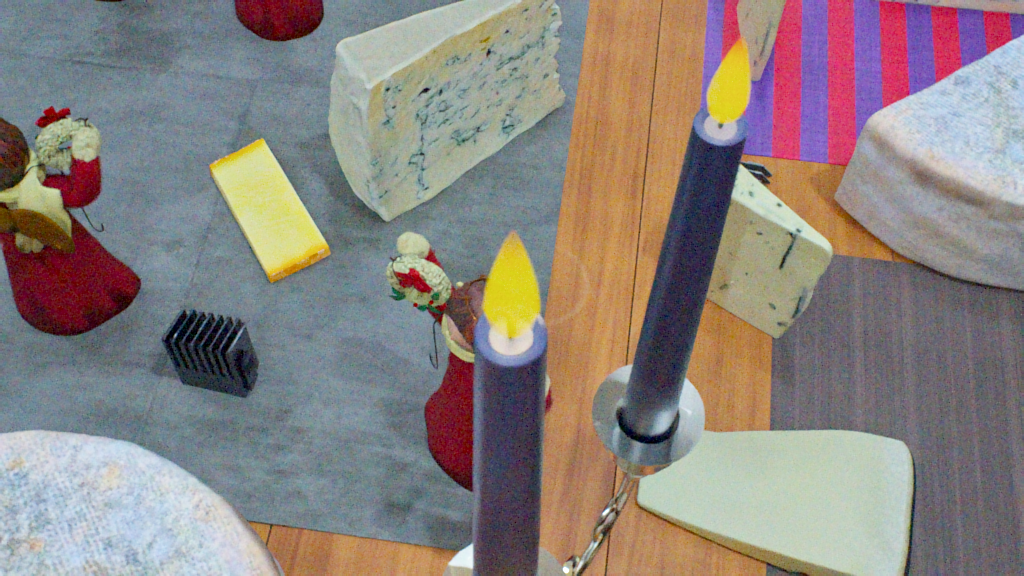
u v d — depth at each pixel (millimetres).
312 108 831
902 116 715
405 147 738
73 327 730
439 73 709
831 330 742
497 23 713
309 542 669
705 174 323
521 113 806
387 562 663
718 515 662
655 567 662
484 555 326
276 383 719
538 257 767
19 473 592
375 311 745
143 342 733
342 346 732
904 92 843
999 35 873
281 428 703
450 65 711
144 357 727
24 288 708
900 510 646
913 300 754
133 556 571
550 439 702
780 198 796
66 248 657
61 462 593
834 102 838
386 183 751
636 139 821
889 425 708
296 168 804
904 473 659
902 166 713
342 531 670
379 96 684
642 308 750
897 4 889
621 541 670
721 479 675
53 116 625
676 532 673
